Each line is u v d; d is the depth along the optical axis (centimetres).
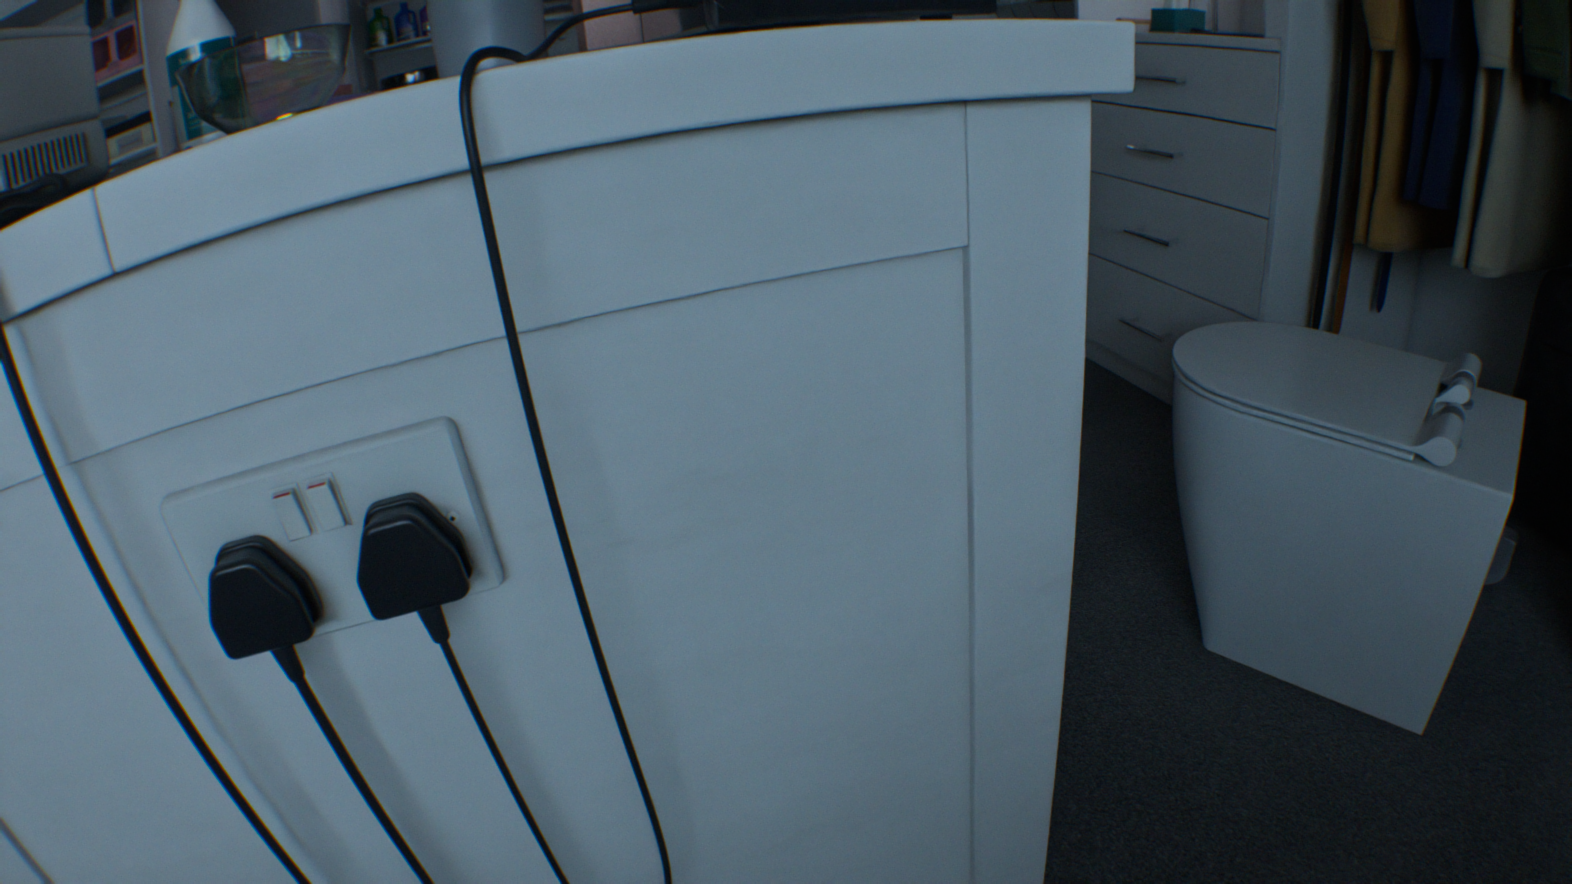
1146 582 147.0
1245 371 116.2
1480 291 169.9
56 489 22.0
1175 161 177.9
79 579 26.1
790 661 45.8
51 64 26.4
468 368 31.7
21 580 24.4
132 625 25.8
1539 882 83.1
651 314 34.3
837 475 41.9
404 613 31.6
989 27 32.5
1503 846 89.3
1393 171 137.7
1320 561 110.3
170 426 25.8
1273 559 115.5
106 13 162.7
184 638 29.8
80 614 26.6
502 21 45.0
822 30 29.9
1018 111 36.4
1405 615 104.1
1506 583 137.4
